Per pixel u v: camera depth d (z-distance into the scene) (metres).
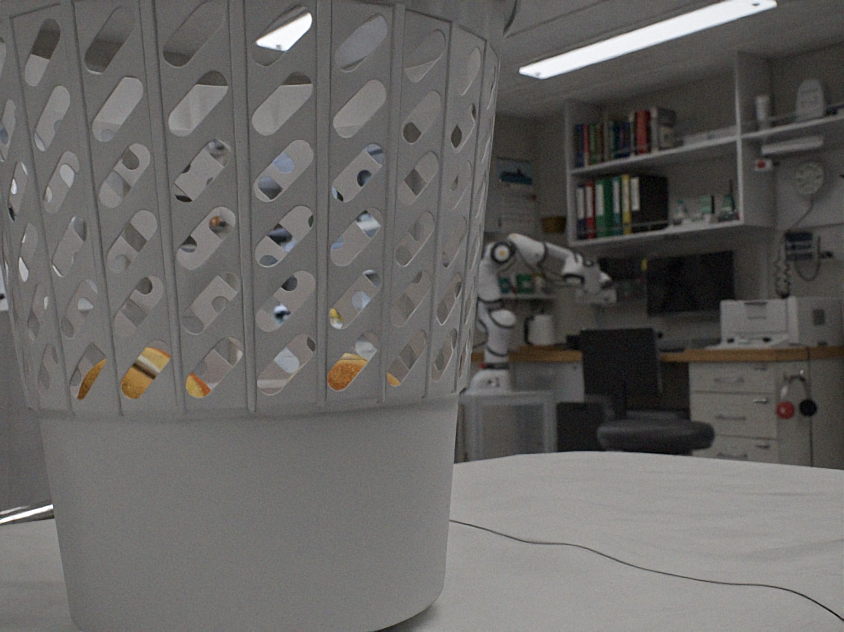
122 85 0.599
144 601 0.407
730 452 3.979
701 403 4.086
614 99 5.243
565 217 5.367
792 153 4.479
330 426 0.404
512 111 5.446
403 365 0.577
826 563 0.556
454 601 0.508
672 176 4.990
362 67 0.390
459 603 0.503
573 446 3.710
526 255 4.577
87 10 0.375
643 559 0.590
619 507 0.777
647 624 0.443
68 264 0.542
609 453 1.115
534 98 5.167
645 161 4.869
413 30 0.404
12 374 2.616
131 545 0.406
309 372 0.394
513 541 0.644
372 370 0.408
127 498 0.404
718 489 0.857
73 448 0.418
